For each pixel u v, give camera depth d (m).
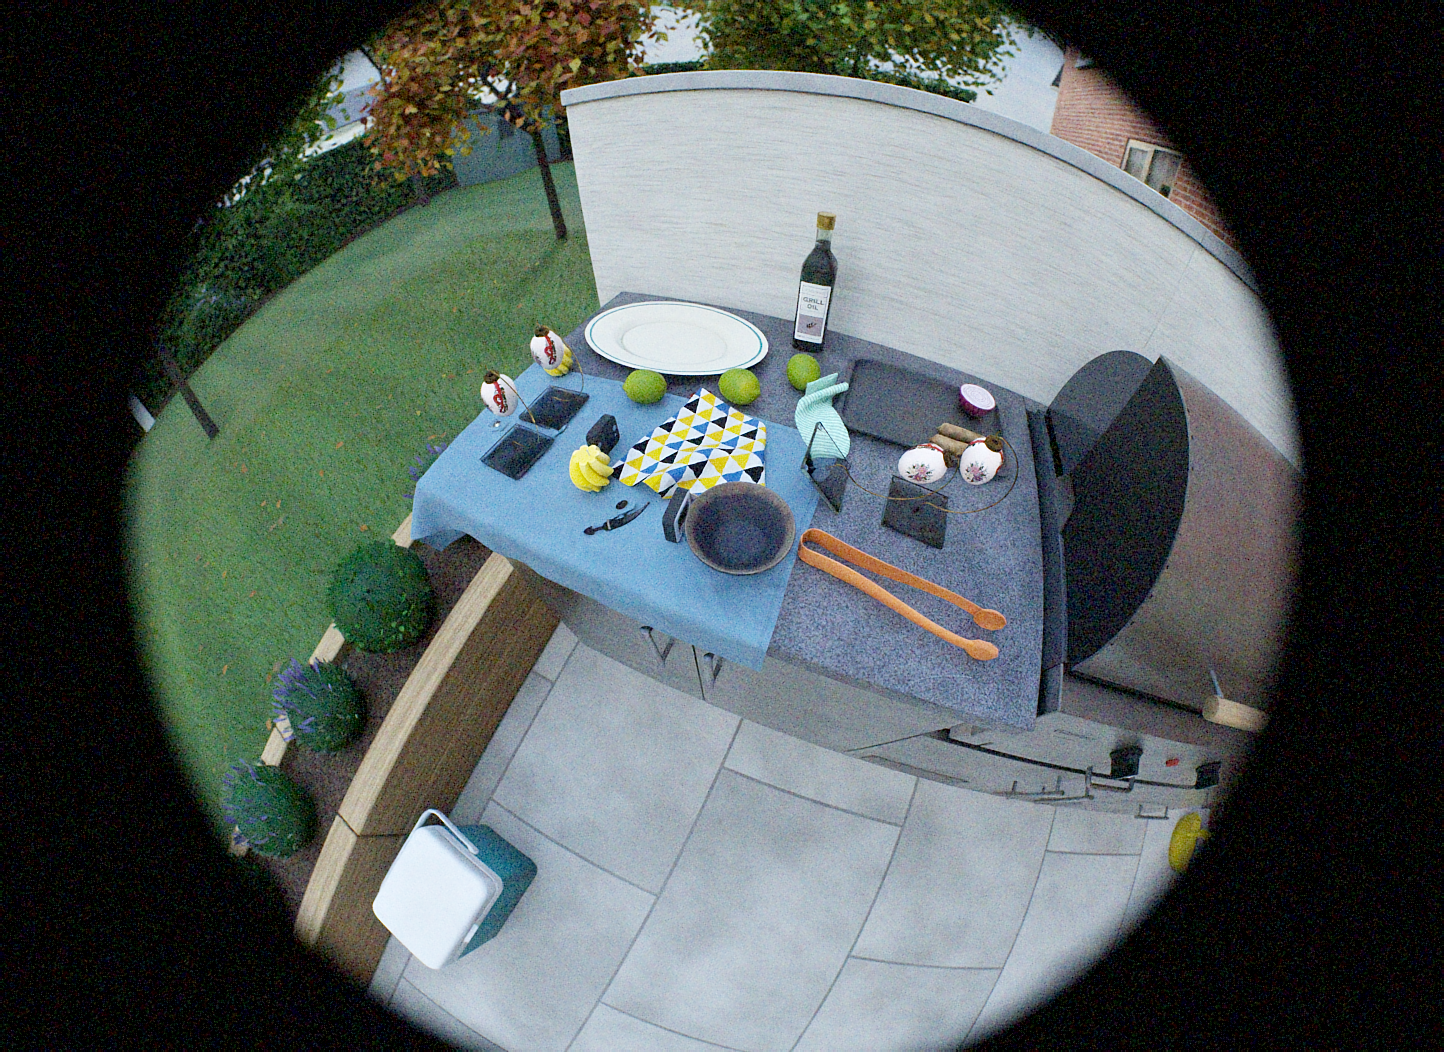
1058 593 0.423
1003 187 0.427
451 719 0.930
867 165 0.505
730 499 0.495
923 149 0.443
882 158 0.485
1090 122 2.354
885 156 0.480
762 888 0.887
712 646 0.488
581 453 0.518
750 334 0.735
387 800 0.709
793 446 0.597
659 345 0.747
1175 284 0.348
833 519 0.524
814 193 0.583
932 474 0.436
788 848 0.955
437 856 0.654
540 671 1.272
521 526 0.521
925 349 0.730
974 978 0.593
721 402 0.644
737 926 0.817
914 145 0.444
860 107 0.428
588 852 0.946
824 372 0.703
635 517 0.528
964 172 0.441
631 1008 0.635
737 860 0.940
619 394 0.673
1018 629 0.425
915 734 0.602
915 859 0.895
